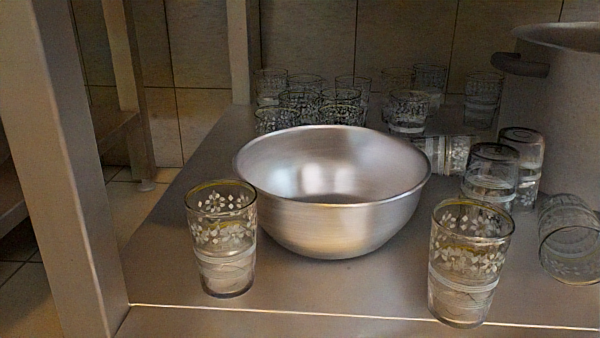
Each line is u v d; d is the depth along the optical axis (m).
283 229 0.408
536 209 0.534
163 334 0.357
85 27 0.977
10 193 0.597
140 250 0.458
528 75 0.525
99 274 0.333
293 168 0.554
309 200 0.548
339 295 0.398
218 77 1.002
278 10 0.933
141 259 0.444
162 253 0.453
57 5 0.273
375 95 0.993
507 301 0.392
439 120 0.821
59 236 0.315
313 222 0.390
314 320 0.371
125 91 0.896
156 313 0.378
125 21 0.840
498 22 0.913
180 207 0.536
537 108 0.541
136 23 0.965
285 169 0.549
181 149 1.082
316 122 0.652
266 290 0.404
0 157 0.677
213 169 0.631
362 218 0.389
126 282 0.413
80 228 0.311
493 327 0.365
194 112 1.040
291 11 0.932
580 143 0.505
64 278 0.330
